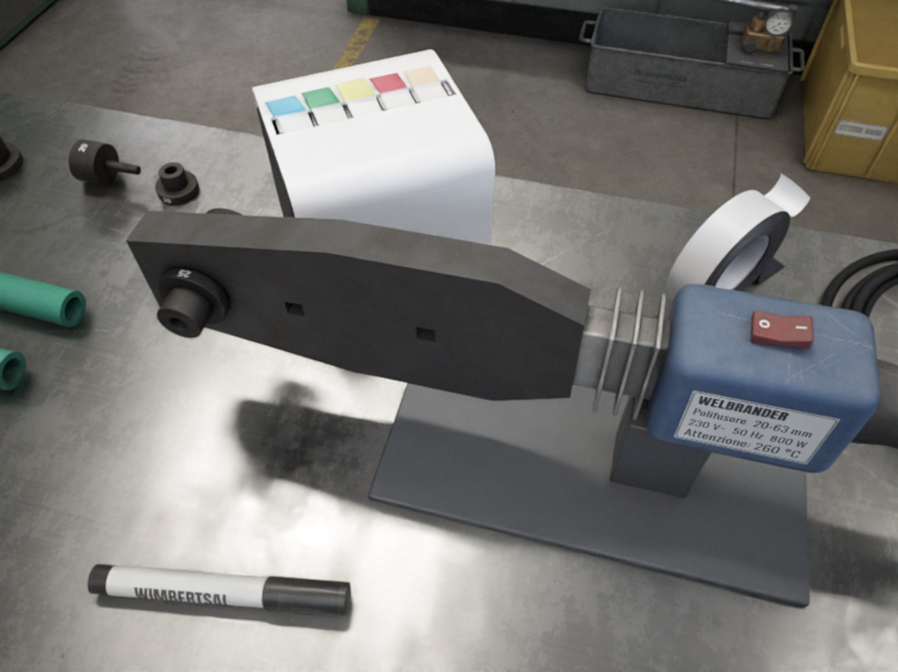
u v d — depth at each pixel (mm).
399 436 450
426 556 411
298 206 416
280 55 2204
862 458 446
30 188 593
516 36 2256
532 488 429
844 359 319
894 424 328
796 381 314
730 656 379
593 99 2066
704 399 331
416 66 483
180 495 434
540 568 407
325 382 480
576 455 441
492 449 444
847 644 382
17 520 425
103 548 415
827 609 393
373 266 344
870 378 313
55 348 498
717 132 1977
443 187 440
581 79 2123
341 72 479
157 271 393
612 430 451
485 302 344
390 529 421
